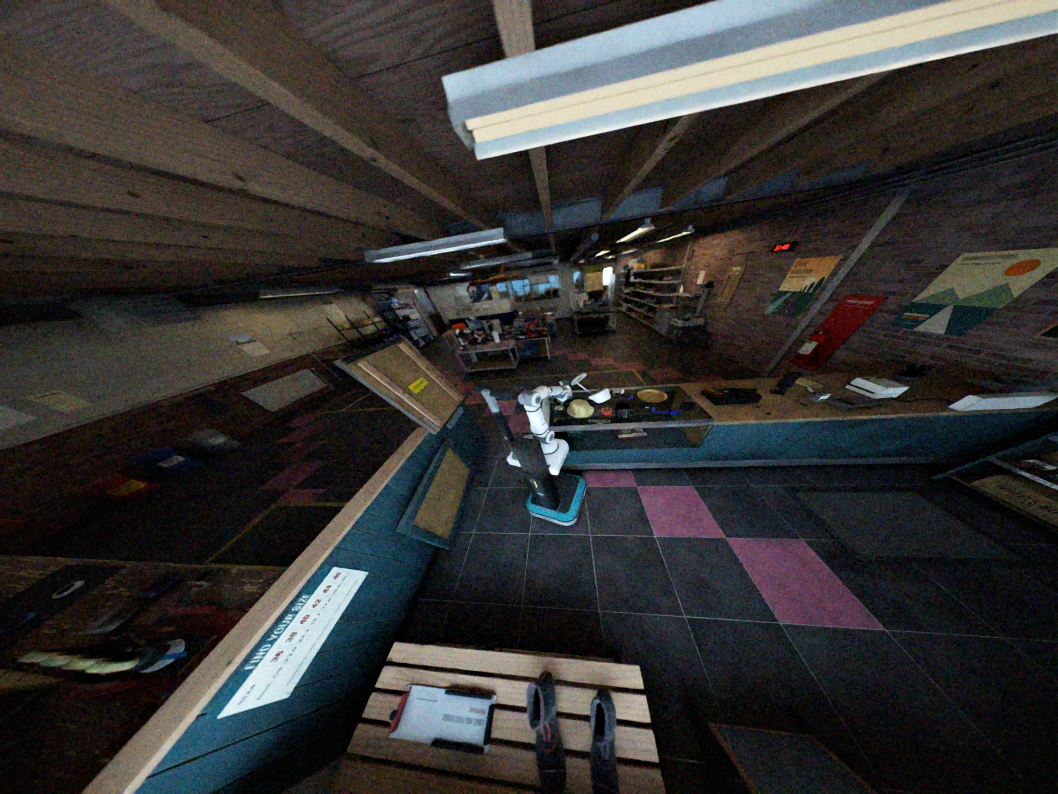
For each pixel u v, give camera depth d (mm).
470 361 5603
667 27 465
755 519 1659
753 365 3654
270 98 517
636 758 725
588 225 2360
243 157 843
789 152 1507
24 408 2394
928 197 1797
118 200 888
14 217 951
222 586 1001
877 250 2112
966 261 1656
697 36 471
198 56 417
